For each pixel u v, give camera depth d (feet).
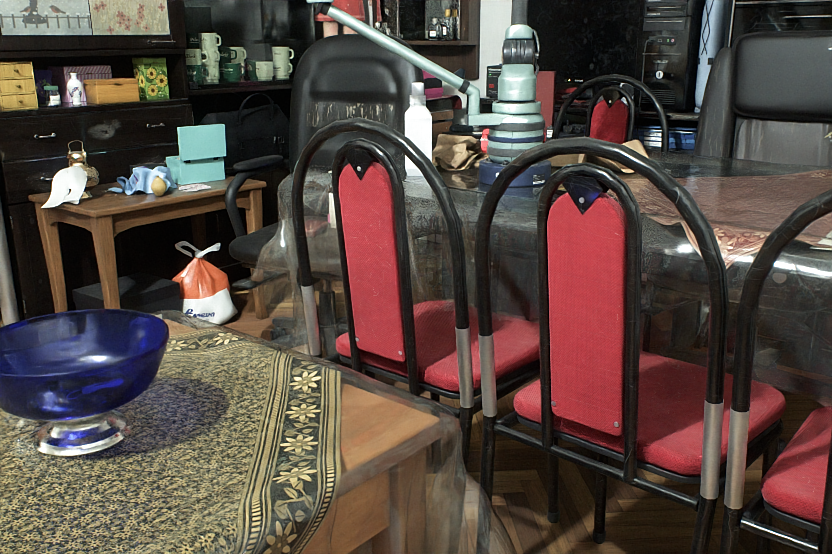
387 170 4.818
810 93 7.771
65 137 10.277
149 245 11.439
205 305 10.592
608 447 4.514
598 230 3.980
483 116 6.394
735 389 3.764
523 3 6.573
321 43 9.444
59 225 10.413
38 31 9.829
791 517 3.918
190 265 10.726
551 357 4.444
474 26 12.363
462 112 13.048
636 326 4.035
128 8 10.624
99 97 10.615
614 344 4.135
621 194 3.843
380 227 5.001
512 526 6.414
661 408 4.756
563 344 4.356
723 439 4.398
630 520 6.486
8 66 9.696
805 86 7.792
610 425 4.321
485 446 4.975
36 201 9.692
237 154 12.237
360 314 5.394
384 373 5.603
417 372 5.278
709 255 3.641
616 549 6.129
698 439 4.398
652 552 6.094
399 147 4.690
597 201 3.931
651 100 8.862
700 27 9.137
